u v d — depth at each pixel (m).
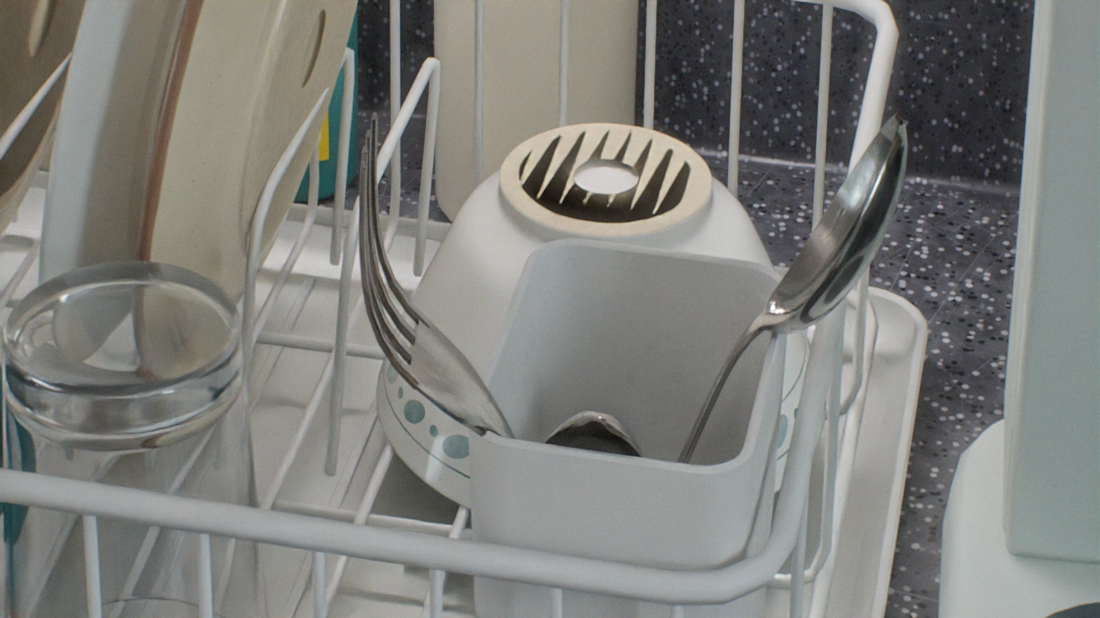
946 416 1.072
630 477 0.756
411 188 1.203
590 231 0.958
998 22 1.184
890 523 0.981
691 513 0.756
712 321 0.844
